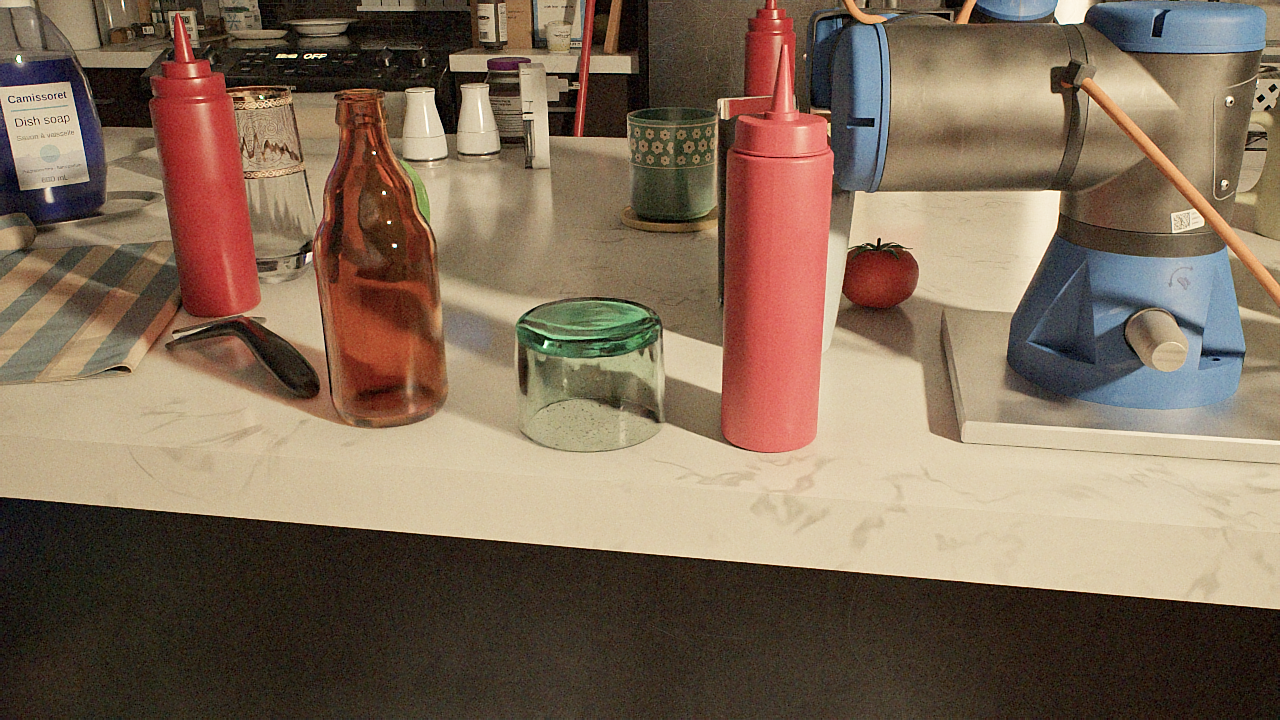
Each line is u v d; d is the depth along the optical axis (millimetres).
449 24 3185
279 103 842
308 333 777
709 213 1061
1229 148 579
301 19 3169
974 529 536
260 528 953
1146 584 530
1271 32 2175
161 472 614
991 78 570
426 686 982
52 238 1029
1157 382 601
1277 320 779
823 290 573
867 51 579
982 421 594
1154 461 577
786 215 543
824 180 546
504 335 768
